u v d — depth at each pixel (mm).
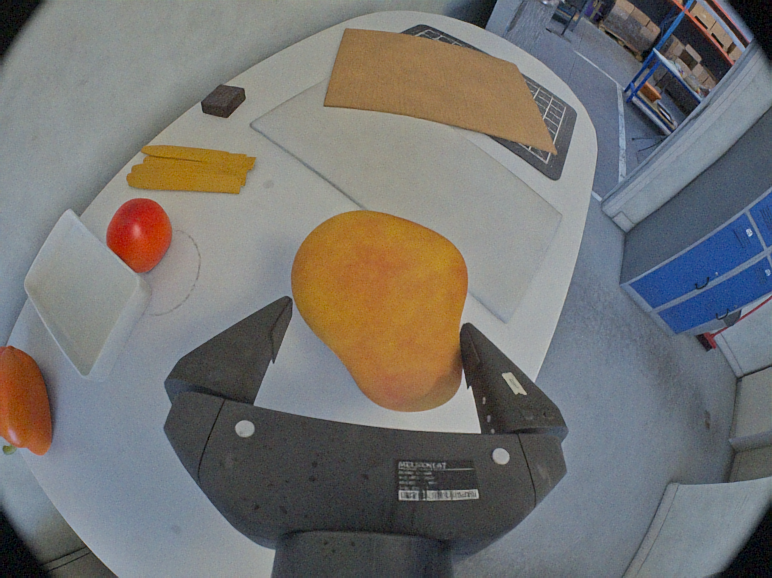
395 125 303
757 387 1189
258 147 272
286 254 240
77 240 165
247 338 126
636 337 1394
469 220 275
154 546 136
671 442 1207
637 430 1202
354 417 207
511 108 355
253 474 68
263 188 257
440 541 62
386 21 410
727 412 1382
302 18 337
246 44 297
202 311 213
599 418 1195
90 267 161
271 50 342
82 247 164
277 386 205
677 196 1195
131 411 174
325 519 61
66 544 256
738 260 788
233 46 282
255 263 233
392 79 332
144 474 159
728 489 608
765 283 687
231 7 230
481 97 350
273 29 313
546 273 277
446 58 376
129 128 231
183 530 150
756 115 490
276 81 311
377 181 273
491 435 92
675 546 694
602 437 1163
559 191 322
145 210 180
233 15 242
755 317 1131
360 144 286
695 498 815
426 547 56
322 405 207
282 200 256
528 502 70
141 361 189
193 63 251
